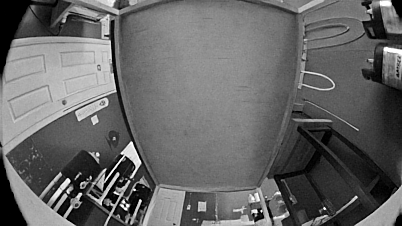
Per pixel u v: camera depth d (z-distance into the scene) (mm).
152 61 493
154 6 365
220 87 554
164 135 682
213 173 835
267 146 717
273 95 565
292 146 701
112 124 1579
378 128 206
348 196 315
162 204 2472
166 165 808
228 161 773
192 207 2510
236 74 525
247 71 516
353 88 400
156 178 883
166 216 2169
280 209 2249
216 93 567
